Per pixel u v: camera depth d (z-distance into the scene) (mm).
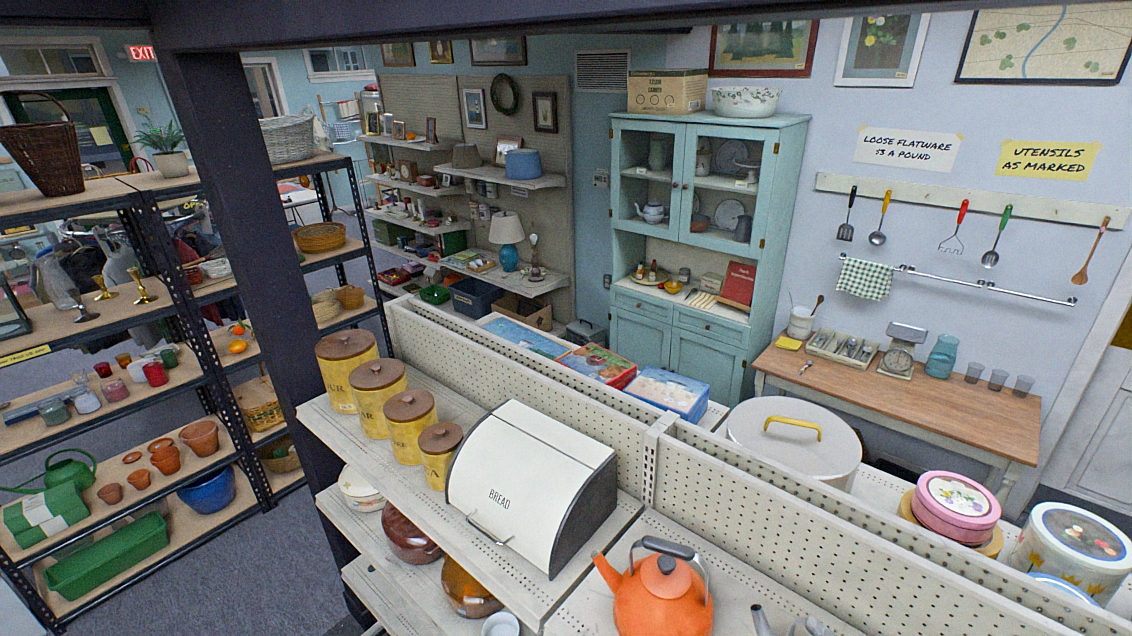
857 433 3004
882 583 892
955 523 1002
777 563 1033
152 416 3693
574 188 3874
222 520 2715
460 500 1193
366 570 1904
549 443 1166
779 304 3136
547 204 4048
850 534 894
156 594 2454
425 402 1346
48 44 5579
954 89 2242
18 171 5600
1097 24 1901
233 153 1379
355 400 1413
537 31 570
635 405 1231
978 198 2310
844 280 2764
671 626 883
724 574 1054
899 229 2573
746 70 2751
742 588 1025
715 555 1094
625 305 3397
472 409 1565
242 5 856
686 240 2912
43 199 1979
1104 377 2328
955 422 2275
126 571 2456
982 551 1000
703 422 1483
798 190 2822
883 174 2532
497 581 1053
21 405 2247
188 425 2813
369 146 8523
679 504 1161
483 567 1082
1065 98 2034
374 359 1496
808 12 374
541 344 1872
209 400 2879
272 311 1570
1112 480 2450
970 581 801
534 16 482
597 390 1318
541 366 1446
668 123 2724
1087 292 2199
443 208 4992
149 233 2136
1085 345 2256
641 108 2850
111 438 3487
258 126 1406
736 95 2502
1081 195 2104
